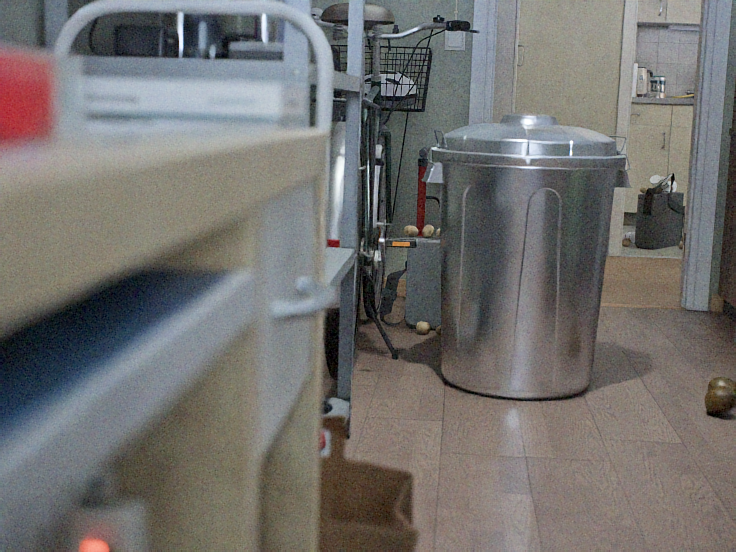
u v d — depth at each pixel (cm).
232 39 185.3
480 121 449.0
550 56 604.6
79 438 34.4
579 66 604.1
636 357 362.3
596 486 235.7
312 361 97.2
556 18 601.4
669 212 664.5
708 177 444.6
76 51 186.3
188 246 64.0
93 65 168.2
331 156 277.3
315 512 100.6
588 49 602.4
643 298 479.3
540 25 602.7
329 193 271.3
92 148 48.4
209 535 66.5
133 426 40.2
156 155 44.3
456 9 443.9
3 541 28.8
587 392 314.8
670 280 534.4
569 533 208.9
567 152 290.6
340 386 264.8
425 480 235.9
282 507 99.4
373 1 446.9
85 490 66.3
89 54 192.8
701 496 231.7
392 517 125.7
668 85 823.4
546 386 302.2
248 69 166.3
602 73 603.6
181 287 56.1
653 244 653.0
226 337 56.0
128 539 65.1
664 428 281.1
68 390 35.8
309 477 98.8
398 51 448.9
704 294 451.5
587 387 320.5
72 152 44.5
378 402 296.7
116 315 48.4
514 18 544.4
